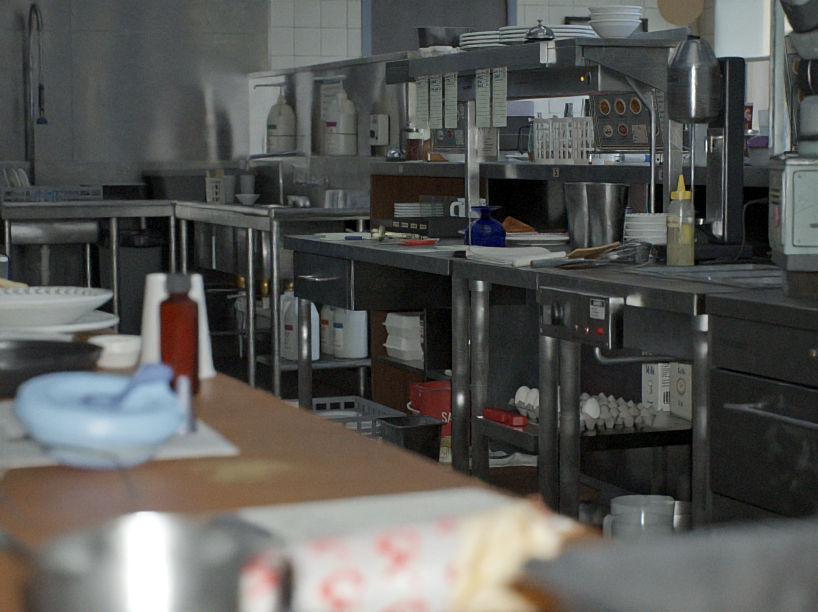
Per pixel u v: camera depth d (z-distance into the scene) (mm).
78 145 9672
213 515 1227
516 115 6012
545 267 3952
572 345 3791
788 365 2980
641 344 3751
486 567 977
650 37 4638
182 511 1302
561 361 3806
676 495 4679
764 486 3053
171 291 1886
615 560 714
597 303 3506
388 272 5036
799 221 3017
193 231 9934
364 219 7747
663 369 4283
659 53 4460
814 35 3010
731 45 10576
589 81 4482
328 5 10109
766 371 3042
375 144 8019
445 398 5399
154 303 2057
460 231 5189
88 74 9661
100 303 2516
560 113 10674
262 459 1519
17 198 8954
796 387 2954
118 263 9041
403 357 6573
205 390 1957
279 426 1700
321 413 6611
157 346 2053
